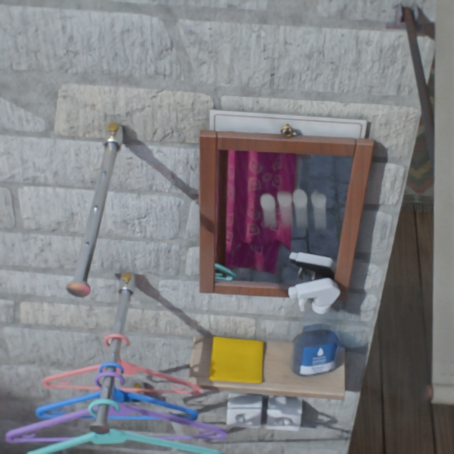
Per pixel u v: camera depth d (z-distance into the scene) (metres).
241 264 1.659
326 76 1.383
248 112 1.432
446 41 0.850
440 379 0.750
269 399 1.996
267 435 2.117
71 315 1.846
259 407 1.980
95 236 1.330
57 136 1.509
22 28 1.359
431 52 1.340
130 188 1.580
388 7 1.289
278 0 1.296
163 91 1.425
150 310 1.819
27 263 1.741
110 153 1.437
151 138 1.495
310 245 1.615
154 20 1.333
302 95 1.413
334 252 1.625
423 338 3.366
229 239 1.615
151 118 1.464
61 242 1.691
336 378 1.803
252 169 1.495
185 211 1.613
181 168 1.537
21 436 2.199
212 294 1.767
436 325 0.764
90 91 1.435
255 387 1.785
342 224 1.575
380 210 1.577
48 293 1.804
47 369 1.993
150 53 1.376
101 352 1.931
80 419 2.129
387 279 3.558
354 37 1.330
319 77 1.385
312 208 1.551
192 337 1.874
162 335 1.876
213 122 1.451
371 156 1.455
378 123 1.438
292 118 1.433
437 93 0.834
